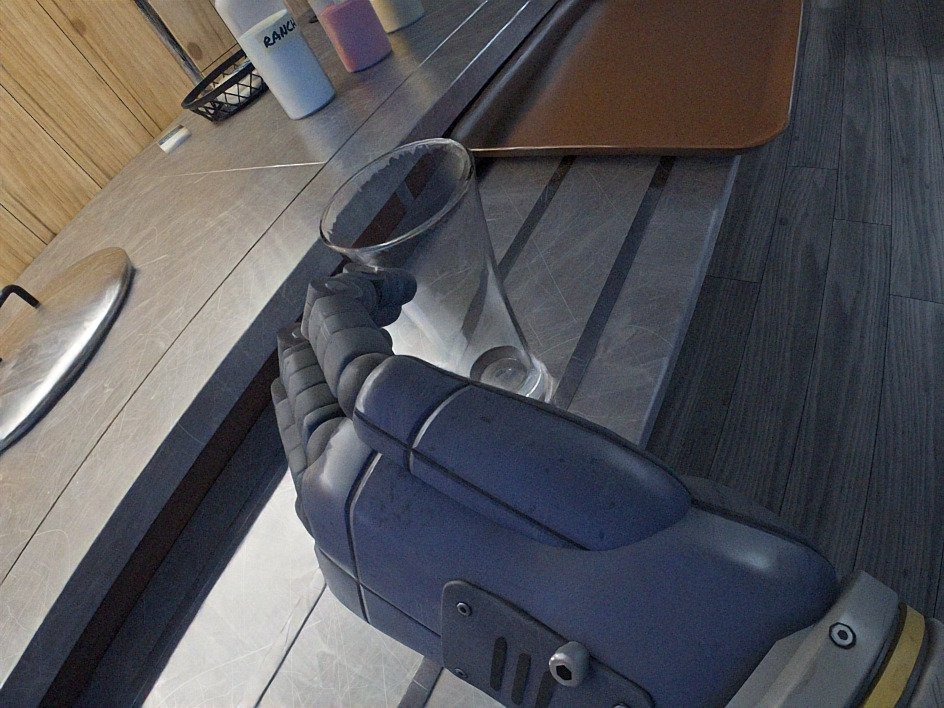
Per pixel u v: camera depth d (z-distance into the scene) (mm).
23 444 384
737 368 1092
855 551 797
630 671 70
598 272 332
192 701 256
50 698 270
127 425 332
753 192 1371
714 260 1286
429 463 87
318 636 255
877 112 1369
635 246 332
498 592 83
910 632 60
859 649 58
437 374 94
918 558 743
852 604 64
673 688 67
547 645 77
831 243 1176
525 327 328
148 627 298
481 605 84
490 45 493
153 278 461
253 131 609
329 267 390
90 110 766
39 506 321
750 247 1266
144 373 363
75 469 328
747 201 1360
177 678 269
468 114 494
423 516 89
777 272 1191
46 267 666
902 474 831
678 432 1061
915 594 716
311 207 412
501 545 84
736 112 373
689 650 67
